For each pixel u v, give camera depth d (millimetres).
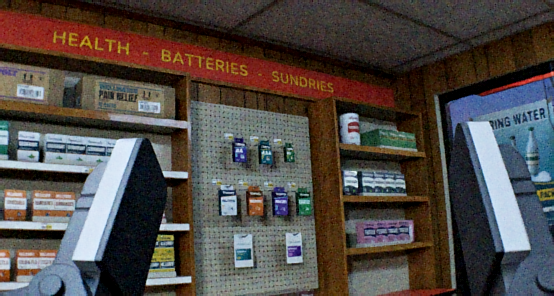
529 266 79
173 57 2374
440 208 3085
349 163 3003
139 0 2196
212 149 2426
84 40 2105
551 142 2594
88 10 2163
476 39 2835
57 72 1887
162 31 2396
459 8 2424
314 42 2823
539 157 2647
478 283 95
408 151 3057
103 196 104
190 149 2181
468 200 103
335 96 2746
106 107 1992
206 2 2271
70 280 88
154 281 1958
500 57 2820
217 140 2453
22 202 1720
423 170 3146
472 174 99
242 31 2617
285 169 2680
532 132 2694
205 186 2363
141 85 2106
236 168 2491
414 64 3247
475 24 2621
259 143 2547
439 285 3027
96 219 100
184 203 2156
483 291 92
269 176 2606
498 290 86
